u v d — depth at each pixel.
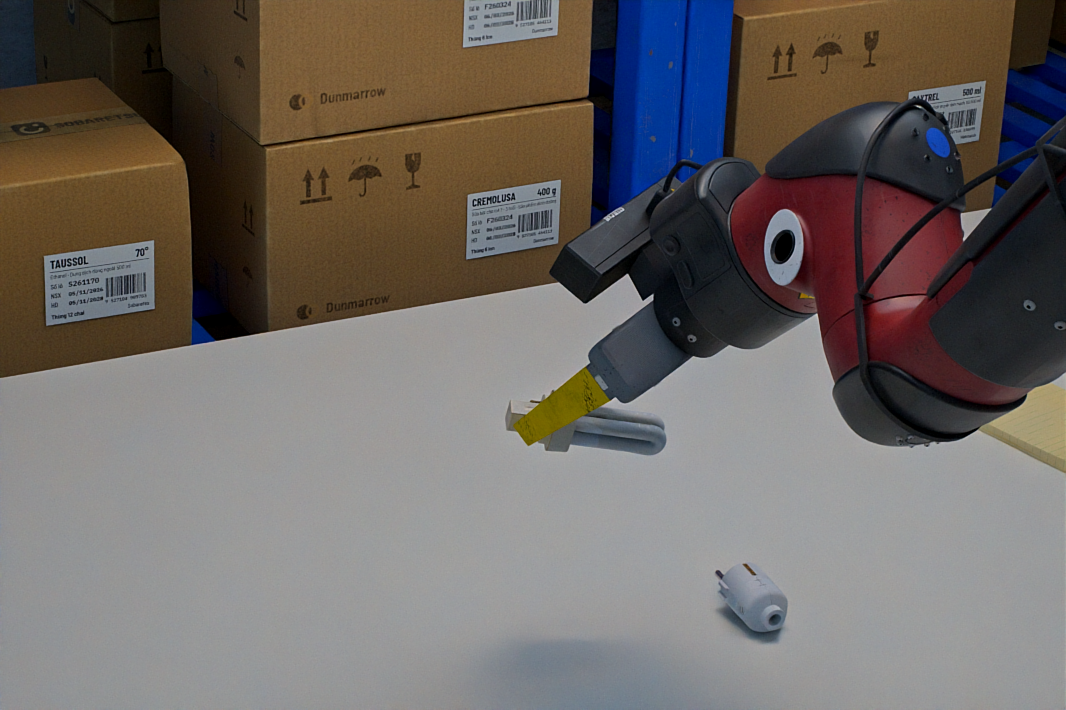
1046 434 1.953
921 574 1.763
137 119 2.215
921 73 2.486
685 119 2.335
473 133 2.254
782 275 1.362
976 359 1.218
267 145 2.170
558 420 1.546
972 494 1.878
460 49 2.217
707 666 1.641
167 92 2.531
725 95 2.345
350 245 2.237
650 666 1.639
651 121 2.315
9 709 1.566
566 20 2.262
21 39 2.782
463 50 2.219
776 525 1.822
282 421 1.949
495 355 2.075
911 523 1.832
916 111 1.360
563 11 2.256
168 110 2.540
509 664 1.635
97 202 2.103
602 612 1.700
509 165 2.284
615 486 1.869
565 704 1.594
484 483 1.866
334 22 2.146
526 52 2.254
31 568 1.727
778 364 2.079
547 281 2.358
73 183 2.086
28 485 1.838
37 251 2.092
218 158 2.265
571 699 1.599
